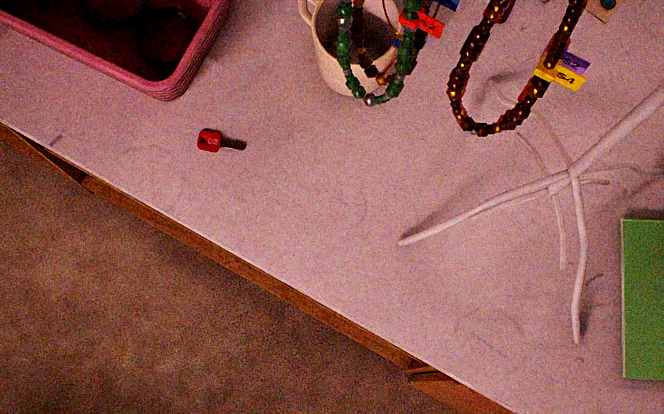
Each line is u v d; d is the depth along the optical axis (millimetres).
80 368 1707
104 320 1729
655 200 854
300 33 888
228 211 844
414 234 823
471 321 824
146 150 857
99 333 1723
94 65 833
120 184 848
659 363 808
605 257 841
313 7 895
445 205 849
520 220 847
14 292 1739
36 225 1770
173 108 867
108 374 1705
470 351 818
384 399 1704
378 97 682
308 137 863
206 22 809
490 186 855
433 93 876
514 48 888
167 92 821
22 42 880
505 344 820
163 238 1769
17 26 808
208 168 854
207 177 851
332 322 1637
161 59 872
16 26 808
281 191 850
